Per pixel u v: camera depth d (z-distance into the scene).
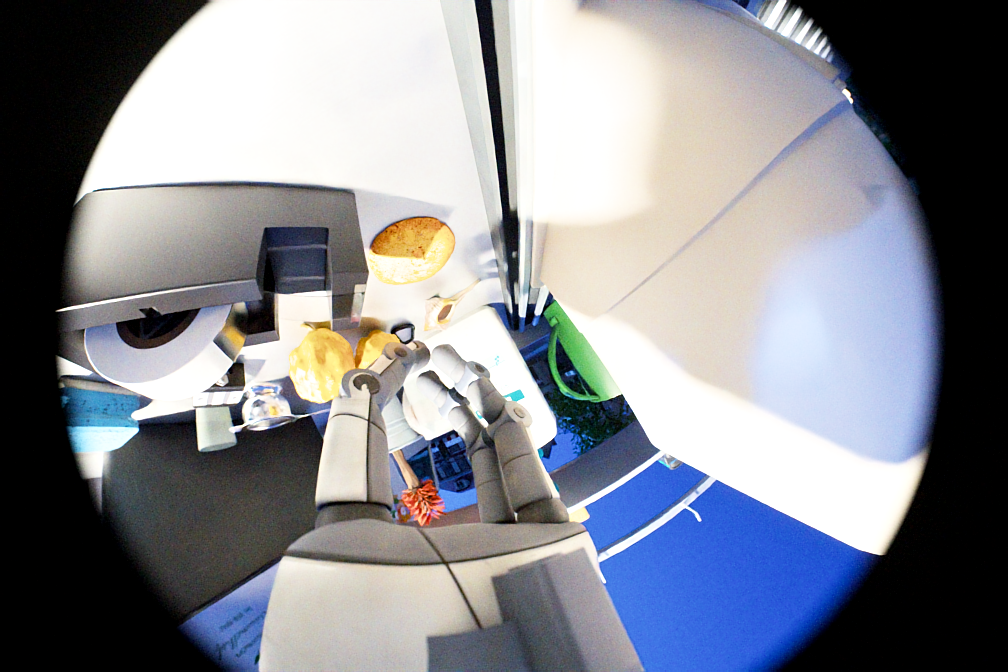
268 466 0.188
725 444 0.067
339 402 0.059
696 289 0.058
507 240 0.184
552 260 0.164
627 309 0.108
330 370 0.142
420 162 0.086
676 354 0.085
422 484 0.390
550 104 0.053
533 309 0.457
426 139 0.075
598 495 0.289
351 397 0.061
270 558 0.099
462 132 0.079
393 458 2.720
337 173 0.067
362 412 0.058
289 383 0.201
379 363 0.089
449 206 0.123
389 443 0.359
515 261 0.228
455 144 0.084
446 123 0.071
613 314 0.126
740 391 0.052
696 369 0.075
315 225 0.059
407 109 0.057
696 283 0.056
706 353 0.065
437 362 0.114
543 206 0.114
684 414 0.096
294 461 0.238
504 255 0.173
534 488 0.062
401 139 0.069
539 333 0.533
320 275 0.079
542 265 0.191
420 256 0.144
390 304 0.190
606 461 0.374
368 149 0.065
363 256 0.068
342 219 0.068
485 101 0.055
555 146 0.074
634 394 0.154
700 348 0.068
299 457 0.253
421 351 0.117
